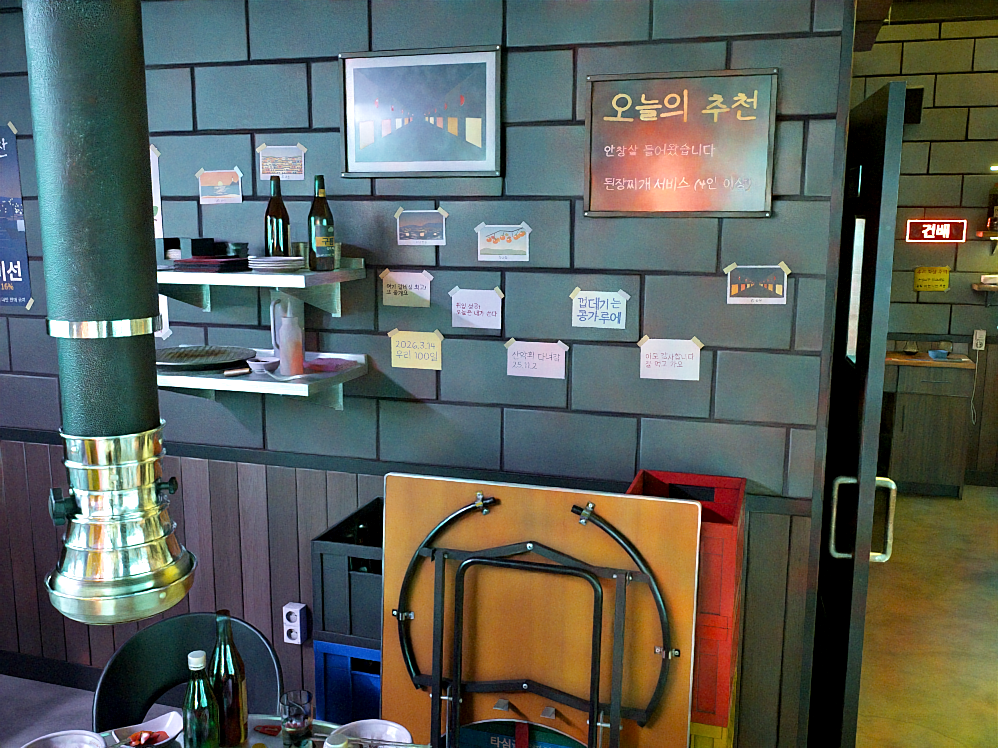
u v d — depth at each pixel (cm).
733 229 244.8
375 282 278.7
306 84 274.6
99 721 216.4
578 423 266.5
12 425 329.8
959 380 557.9
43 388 322.8
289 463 297.7
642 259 253.2
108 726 222.5
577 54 249.6
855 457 262.7
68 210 113.6
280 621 308.9
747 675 263.6
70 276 115.0
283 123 278.8
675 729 220.1
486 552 228.8
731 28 236.7
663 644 217.6
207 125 286.5
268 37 275.6
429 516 235.0
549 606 227.2
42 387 322.9
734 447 254.1
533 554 227.4
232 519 308.0
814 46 231.8
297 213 282.4
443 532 234.1
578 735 227.5
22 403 326.7
